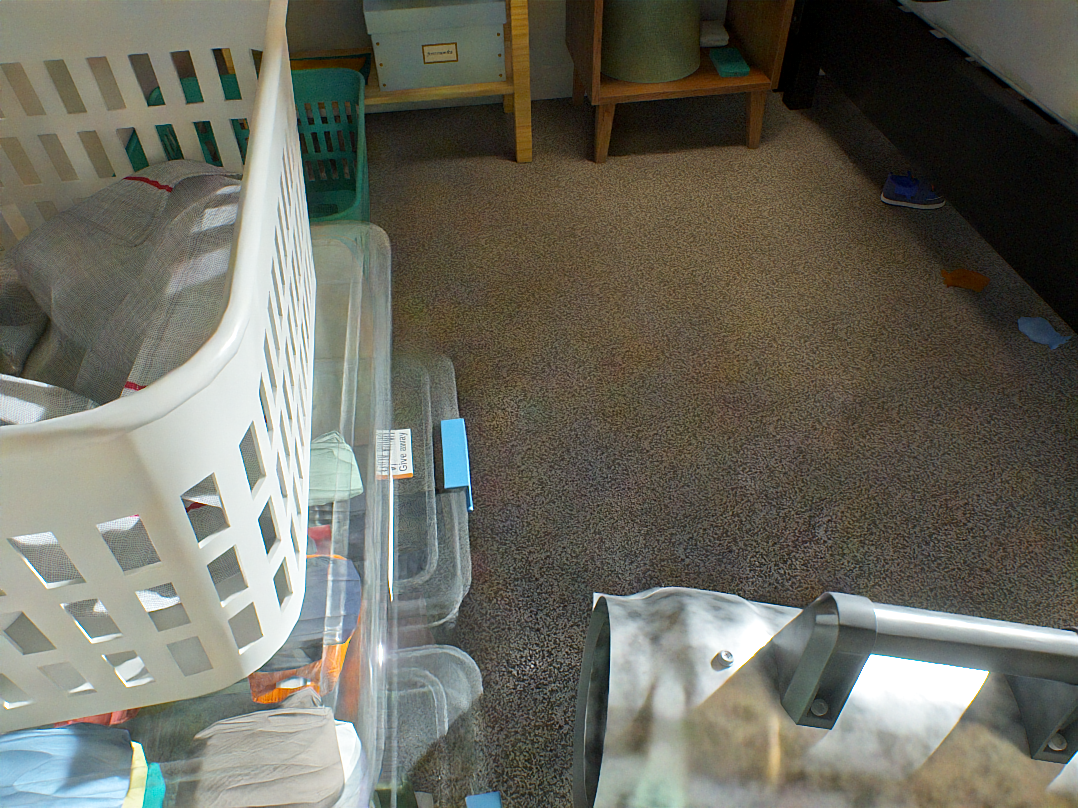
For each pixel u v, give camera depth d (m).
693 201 1.827
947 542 1.157
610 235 1.737
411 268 1.665
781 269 1.634
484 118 2.144
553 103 2.199
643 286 1.604
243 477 0.330
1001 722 0.636
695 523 1.189
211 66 0.611
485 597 1.108
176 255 0.483
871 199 1.814
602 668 0.791
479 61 1.825
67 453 0.260
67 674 0.426
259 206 0.343
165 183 0.595
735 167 1.931
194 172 0.605
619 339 1.490
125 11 0.580
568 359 1.454
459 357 1.464
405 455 0.918
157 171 0.607
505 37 2.026
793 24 2.039
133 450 0.271
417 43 1.777
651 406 1.364
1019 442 1.290
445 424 0.946
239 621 0.445
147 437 0.271
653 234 1.735
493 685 1.018
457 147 2.033
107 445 0.263
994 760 0.621
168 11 0.584
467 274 1.646
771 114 2.122
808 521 1.188
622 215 1.792
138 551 0.433
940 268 1.624
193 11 0.587
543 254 1.691
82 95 0.608
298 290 0.528
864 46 1.726
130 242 0.584
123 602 0.335
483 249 1.709
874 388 1.384
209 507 0.477
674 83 1.878
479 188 1.888
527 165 1.961
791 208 1.796
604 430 1.327
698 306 1.555
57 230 0.597
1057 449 1.278
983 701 0.645
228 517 0.331
